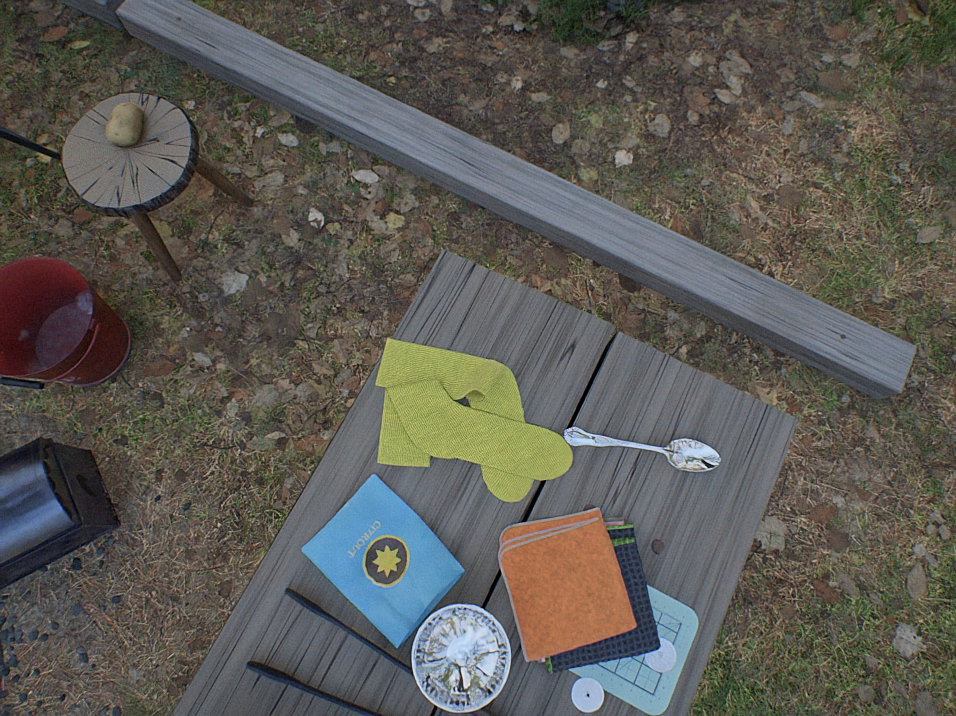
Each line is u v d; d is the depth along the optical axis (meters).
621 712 0.760
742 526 0.823
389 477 0.832
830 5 2.030
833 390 1.680
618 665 0.772
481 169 1.744
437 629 0.718
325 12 1.987
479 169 1.744
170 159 1.430
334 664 0.769
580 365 0.879
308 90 1.804
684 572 0.806
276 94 1.825
